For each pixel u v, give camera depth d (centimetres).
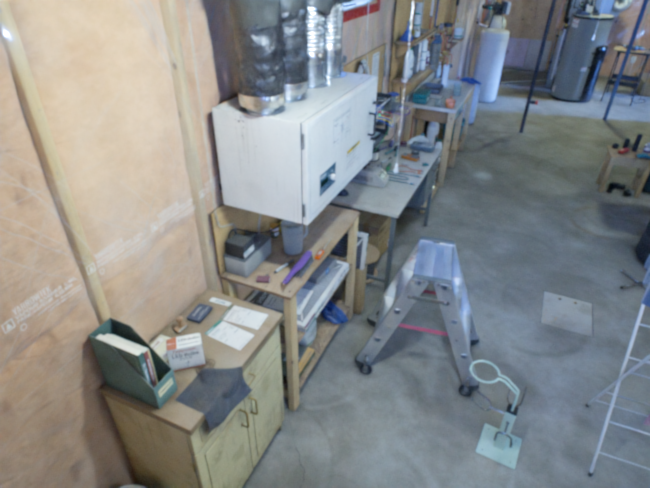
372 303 345.4
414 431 256.7
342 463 240.7
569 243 416.3
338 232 266.6
